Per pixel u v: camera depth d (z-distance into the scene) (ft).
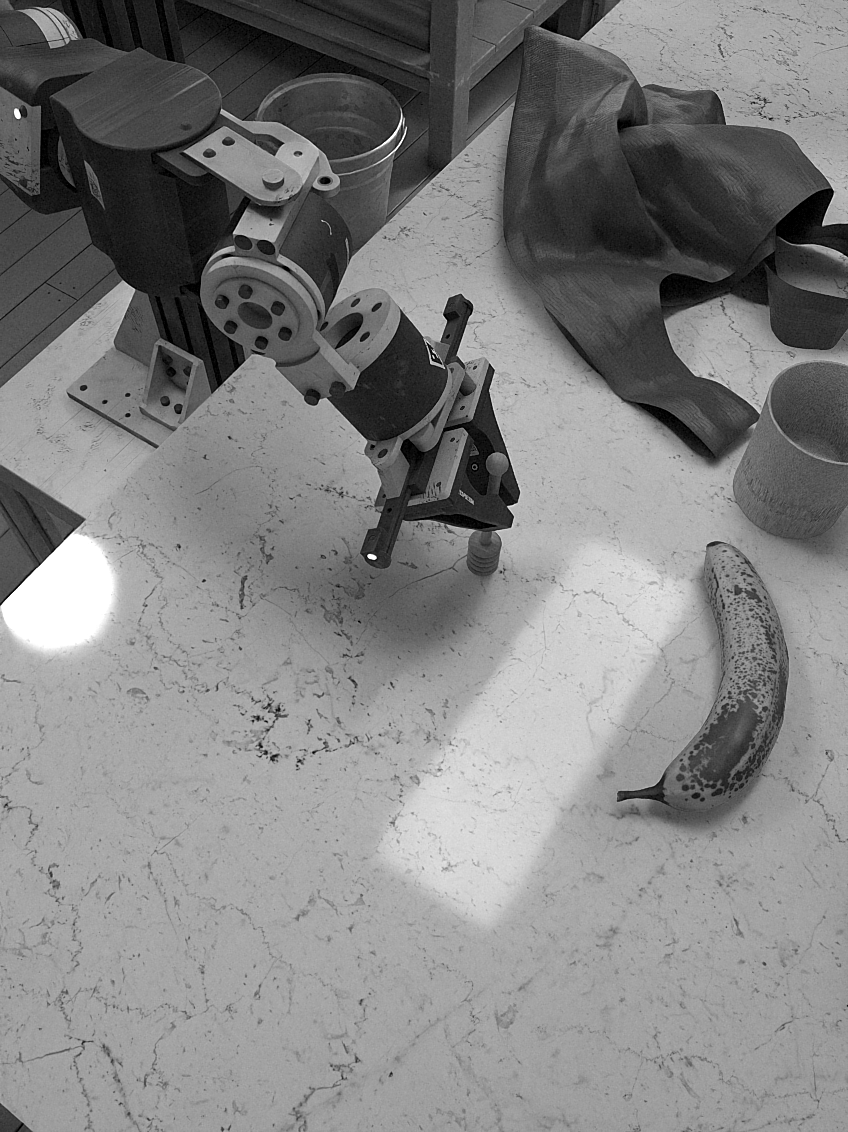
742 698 1.747
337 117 6.174
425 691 1.866
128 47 2.393
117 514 2.059
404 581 1.988
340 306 1.584
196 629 1.925
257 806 1.748
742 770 1.697
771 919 1.659
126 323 3.502
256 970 1.607
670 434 2.190
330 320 1.576
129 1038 1.549
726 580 1.886
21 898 1.657
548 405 2.226
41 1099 1.499
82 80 1.406
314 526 2.051
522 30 6.523
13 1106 1.493
